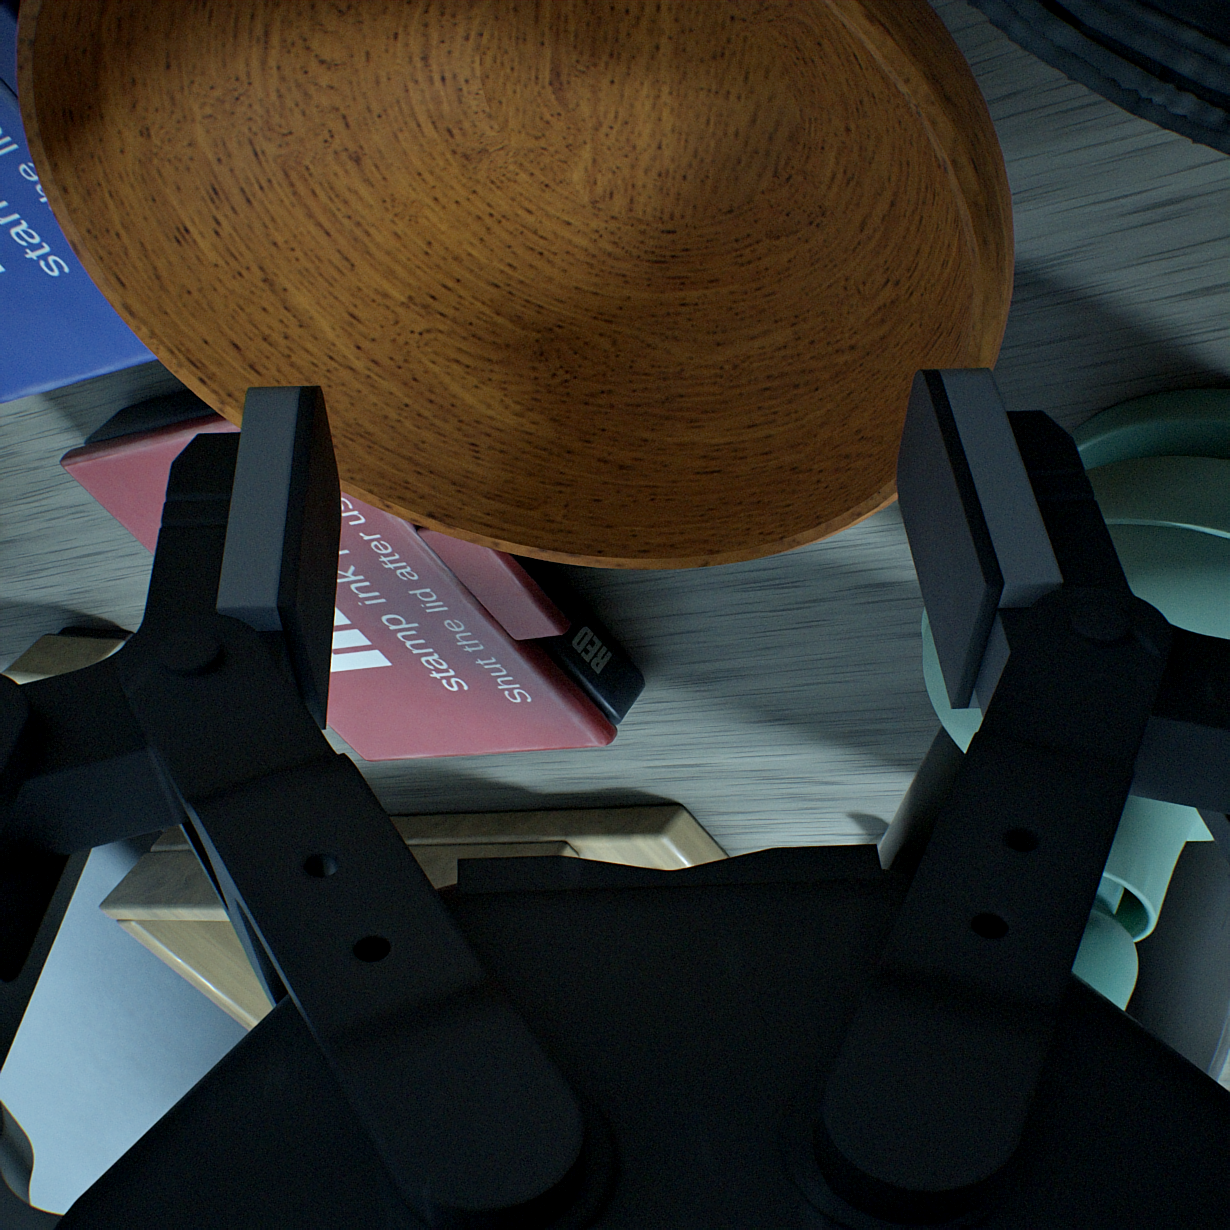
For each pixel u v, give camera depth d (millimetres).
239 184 251
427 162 257
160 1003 521
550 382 265
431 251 263
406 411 264
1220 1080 397
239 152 248
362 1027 121
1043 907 129
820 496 233
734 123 238
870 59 214
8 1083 482
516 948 133
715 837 396
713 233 253
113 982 510
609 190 255
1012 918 128
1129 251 240
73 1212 120
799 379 247
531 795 412
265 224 255
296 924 127
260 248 256
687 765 378
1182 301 244
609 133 247
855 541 305
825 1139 115
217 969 492
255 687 150
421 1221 116
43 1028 492
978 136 182
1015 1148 113
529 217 261
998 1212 118
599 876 138
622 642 352
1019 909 128
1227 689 156
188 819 162
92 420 360
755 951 132
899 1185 111
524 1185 111
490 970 131
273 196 254
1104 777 137
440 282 265
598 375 264
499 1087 116
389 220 261
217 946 493
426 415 265
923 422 184
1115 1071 125
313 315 262
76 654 415
